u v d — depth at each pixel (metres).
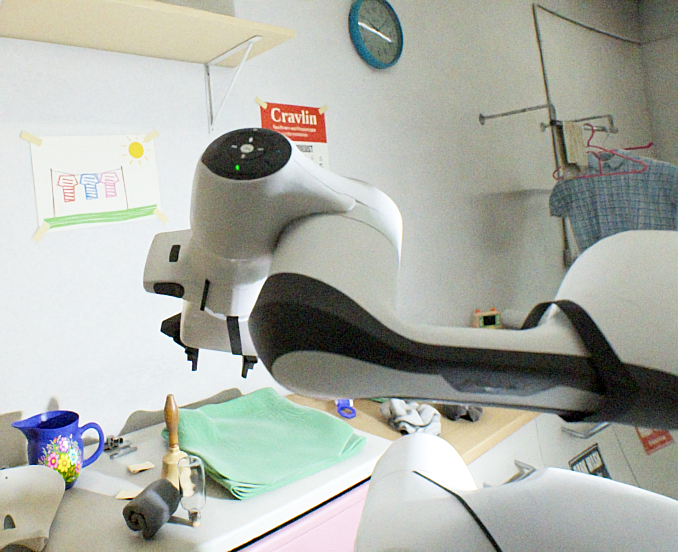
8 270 1.000
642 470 1.349
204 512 0.754
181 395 1.186
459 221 1.935
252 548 0.708
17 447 0.971
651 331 0.287
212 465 0.824
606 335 0.289
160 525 0.704
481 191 2.056
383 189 1.692
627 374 0.278
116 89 1.175
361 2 1.671
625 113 3.301
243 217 0.373
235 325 0.492
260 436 0.975
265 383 1.328
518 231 2.217
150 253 0.493
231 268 0.422
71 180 1.089
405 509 0.404
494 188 2.123
